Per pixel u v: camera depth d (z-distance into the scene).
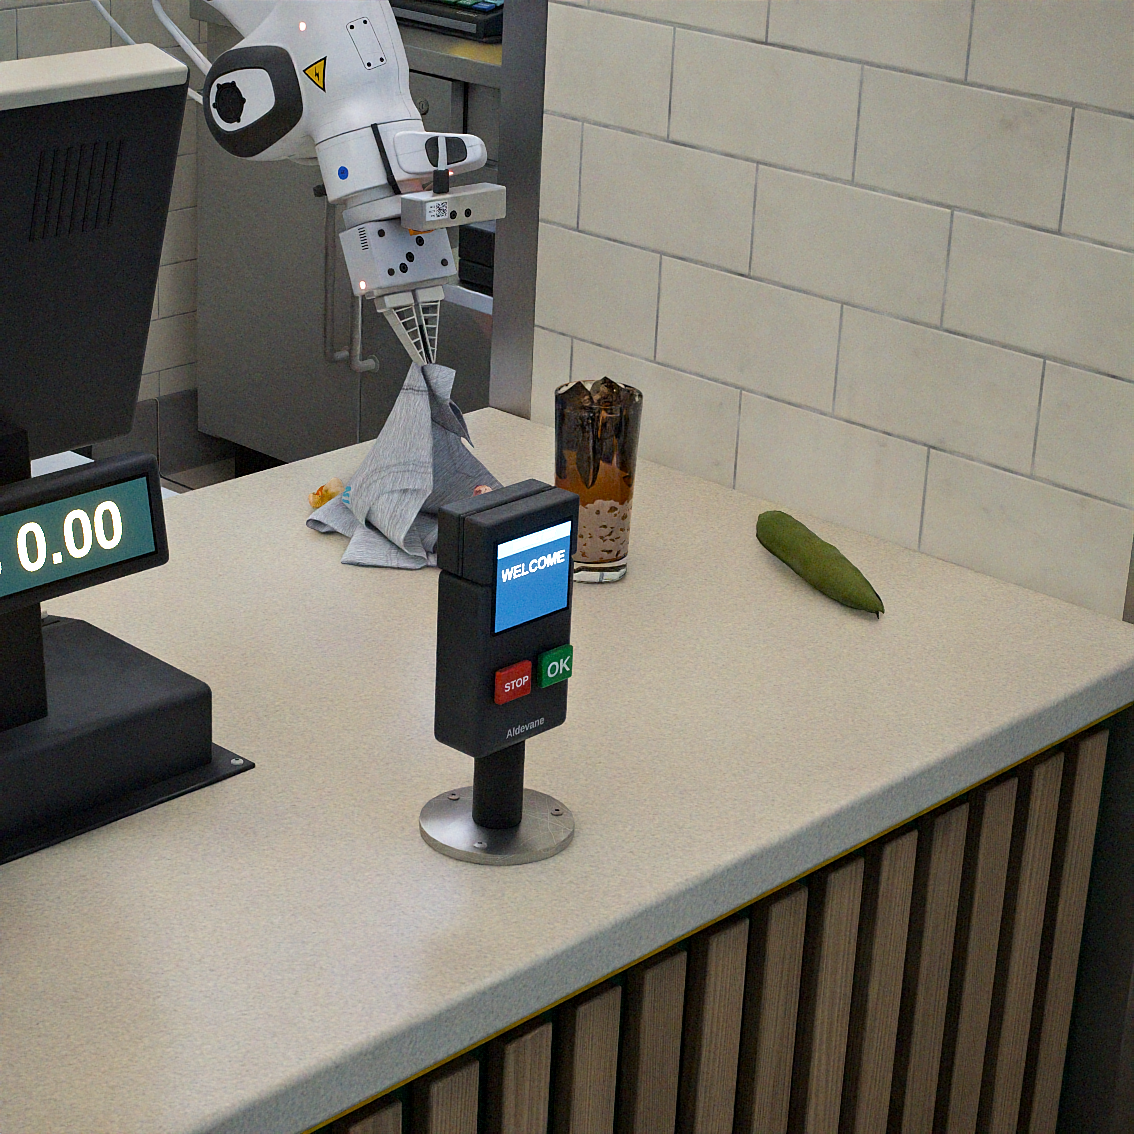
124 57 1.617
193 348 4.956
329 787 1.735
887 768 1.802
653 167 2.301
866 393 2.201
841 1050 1.892
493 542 1.575
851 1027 1.920
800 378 2.245
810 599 2.084
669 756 1.803
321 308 4.552
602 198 2.350
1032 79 2.018
